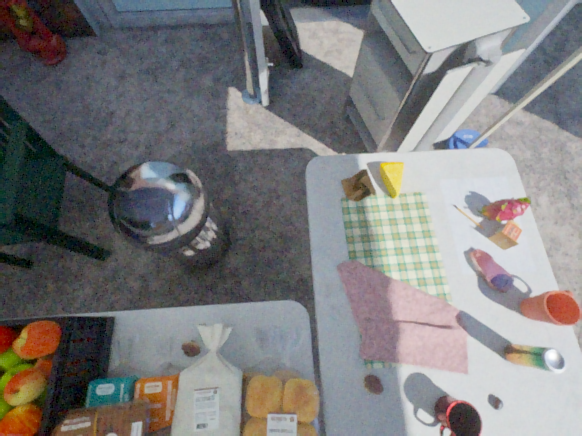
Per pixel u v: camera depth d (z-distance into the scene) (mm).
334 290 929
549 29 1639
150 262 1709
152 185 1037
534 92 1396
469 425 778
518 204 921
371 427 809
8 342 698
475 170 1065
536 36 1687
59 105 2078
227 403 715
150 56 2222
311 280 1669
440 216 1008
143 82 2142
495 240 962
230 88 2121
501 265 952
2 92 2116
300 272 1684
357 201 1023
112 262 1710
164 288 1659
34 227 1278
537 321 896
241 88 2120
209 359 753
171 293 1650
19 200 1382
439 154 1088
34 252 1733
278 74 2161
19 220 1211
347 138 1977
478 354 867
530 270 946
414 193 1035
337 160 1082
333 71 2167
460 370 849
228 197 1841
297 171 1898
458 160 1079
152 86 2130
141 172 1059
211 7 2238
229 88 2121
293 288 1655
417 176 1059
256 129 2005
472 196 1032
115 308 1626
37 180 1415
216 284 1665
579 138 1964
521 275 942
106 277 1682
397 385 842
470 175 1059
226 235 1645
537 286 930
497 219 955
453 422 809
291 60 2112
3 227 1144
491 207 968
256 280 1671
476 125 2004
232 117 2038
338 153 1940
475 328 890
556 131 1983
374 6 1307
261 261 1706
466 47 1148
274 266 1696
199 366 740
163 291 1654
